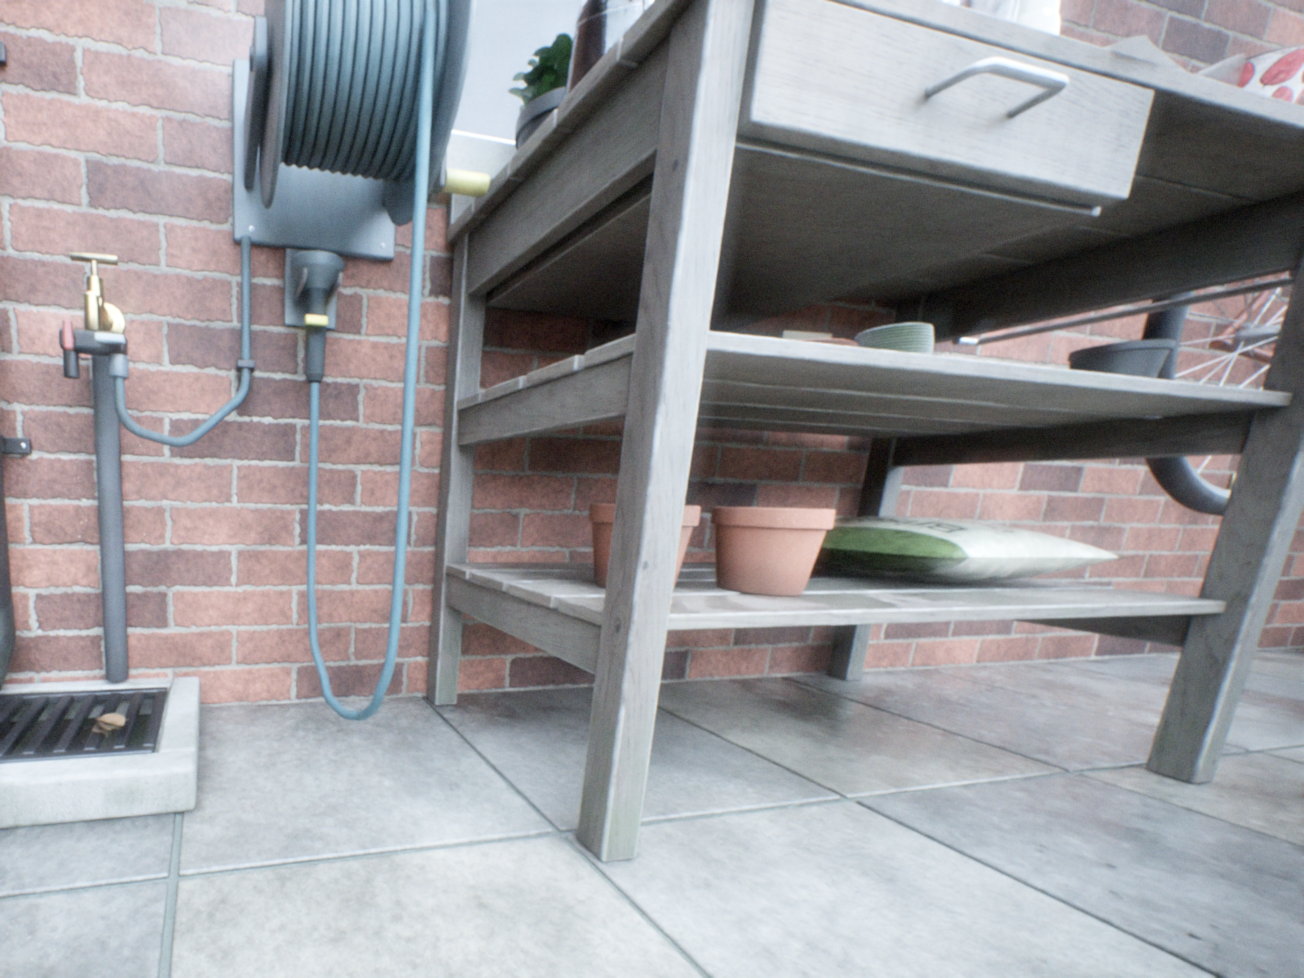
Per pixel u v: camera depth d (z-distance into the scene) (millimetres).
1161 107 576
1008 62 462
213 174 846
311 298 838
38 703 834
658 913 518
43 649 915
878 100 487
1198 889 571
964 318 1037
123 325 850
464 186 726
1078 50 523
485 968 452
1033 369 619
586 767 609
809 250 682
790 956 473
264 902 519
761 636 1232
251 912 506
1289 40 1251
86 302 743
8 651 823
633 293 837
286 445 940
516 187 752
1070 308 909
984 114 512
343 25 589
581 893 541
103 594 889
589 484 1075
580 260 728
